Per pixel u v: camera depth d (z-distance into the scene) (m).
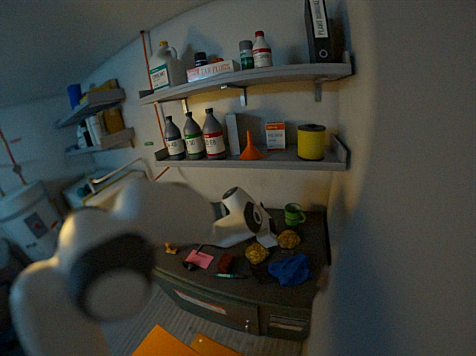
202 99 0.884
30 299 0.081
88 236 0.139
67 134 1.310
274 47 0.636
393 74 0.073
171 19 0.688
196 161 0.736
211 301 0.625
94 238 0.139
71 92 0.912
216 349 0.793
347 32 0.373
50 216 0.893
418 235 0.055
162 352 0.379
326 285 0.218
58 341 0.085
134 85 0.983
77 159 1.458
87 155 1.579
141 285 0.139
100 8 0.387
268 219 0.611
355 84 0.416
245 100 0.808
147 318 1.010
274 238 0.580
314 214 0.920
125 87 1.017
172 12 0.618
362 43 0.298
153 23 0.677
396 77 0.070
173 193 0.244
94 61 0.863
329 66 0.396
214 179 1.124
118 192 1.074
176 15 0.659
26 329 0.068
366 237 0.122
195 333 0.918
